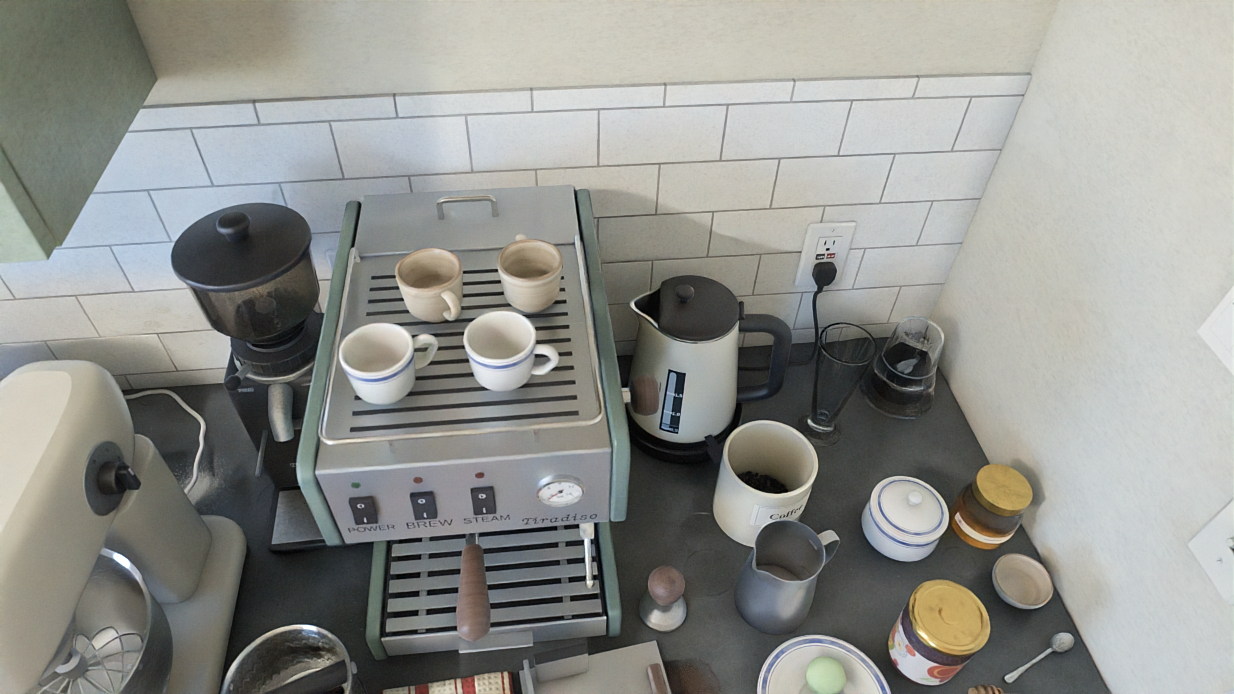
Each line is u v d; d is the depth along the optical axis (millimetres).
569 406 707
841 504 1064
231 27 823
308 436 672
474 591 760
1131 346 835
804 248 1121
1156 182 784
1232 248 701
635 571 990
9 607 604
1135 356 830
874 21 901
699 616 951
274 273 783
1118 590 876
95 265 1008
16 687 622
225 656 885
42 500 654
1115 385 862
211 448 1105
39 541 641
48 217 637
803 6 879
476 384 722
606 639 929
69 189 670
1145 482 826
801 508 977
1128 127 816
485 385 699
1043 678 904
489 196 871
